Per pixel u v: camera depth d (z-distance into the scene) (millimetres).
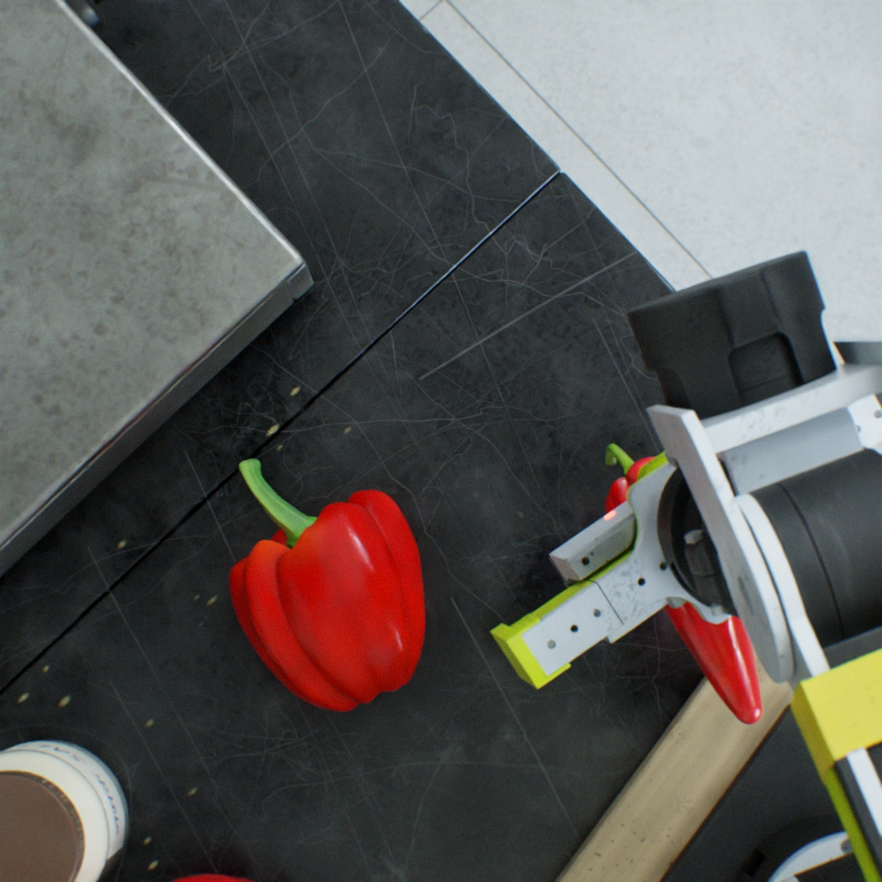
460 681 901
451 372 912
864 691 519
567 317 914
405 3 1783
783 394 597
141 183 819
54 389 813
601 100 1776
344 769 897
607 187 1769
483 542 906
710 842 861
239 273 816
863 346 595
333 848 895
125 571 905
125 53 924
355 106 922
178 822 895
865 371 582
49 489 810
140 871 894
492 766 898
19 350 814
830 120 1775
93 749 898
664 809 877
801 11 1783
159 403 829
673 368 609
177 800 896
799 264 607
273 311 860
